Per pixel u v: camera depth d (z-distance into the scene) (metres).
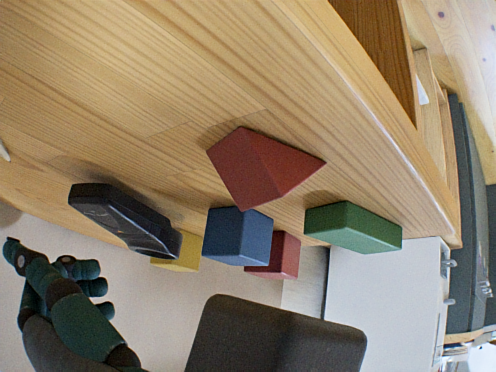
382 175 0.209
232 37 0.122
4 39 0.123
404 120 0.188
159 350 0.618
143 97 0.164
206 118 0.176
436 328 0.785
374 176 0.211
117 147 0.219
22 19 0.113
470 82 1.108
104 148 0.223
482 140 1.432
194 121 0.180
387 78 0.381
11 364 0.386
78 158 0.245
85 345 0.141
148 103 0.168
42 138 0.219
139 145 0.213
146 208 0.291
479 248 1.068
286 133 0.179
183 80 0.149
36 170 0.283
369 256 0.967
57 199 0.363
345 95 0.144
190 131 0.190
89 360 0.138
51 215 0.451
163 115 0.177
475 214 1.027
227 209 0.298
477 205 1.113
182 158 0.223
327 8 0.130
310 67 0.132
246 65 0.135
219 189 0.265
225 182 0.208
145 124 0.188
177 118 0.179
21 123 0.201
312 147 0.189
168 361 0.628
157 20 0.117
